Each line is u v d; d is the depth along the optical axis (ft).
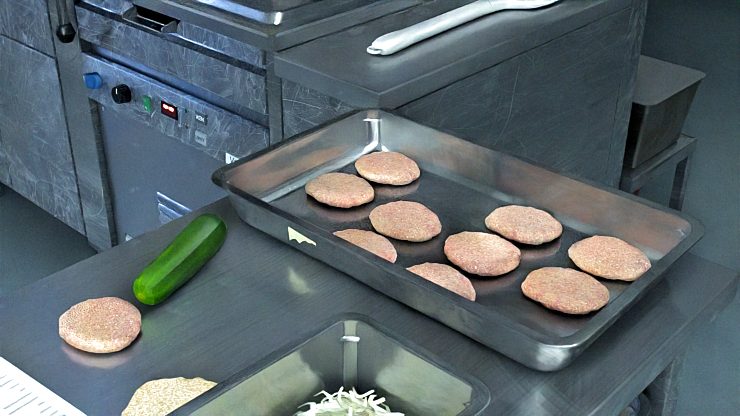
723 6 16.116
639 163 8.035
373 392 2.739
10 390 2.923
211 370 3.021
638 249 3.576
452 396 2.524
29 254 8.927
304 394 2.665
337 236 3.359
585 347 3.046
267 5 5.641
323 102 5.256
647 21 15.357
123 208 7.566
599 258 3.511
